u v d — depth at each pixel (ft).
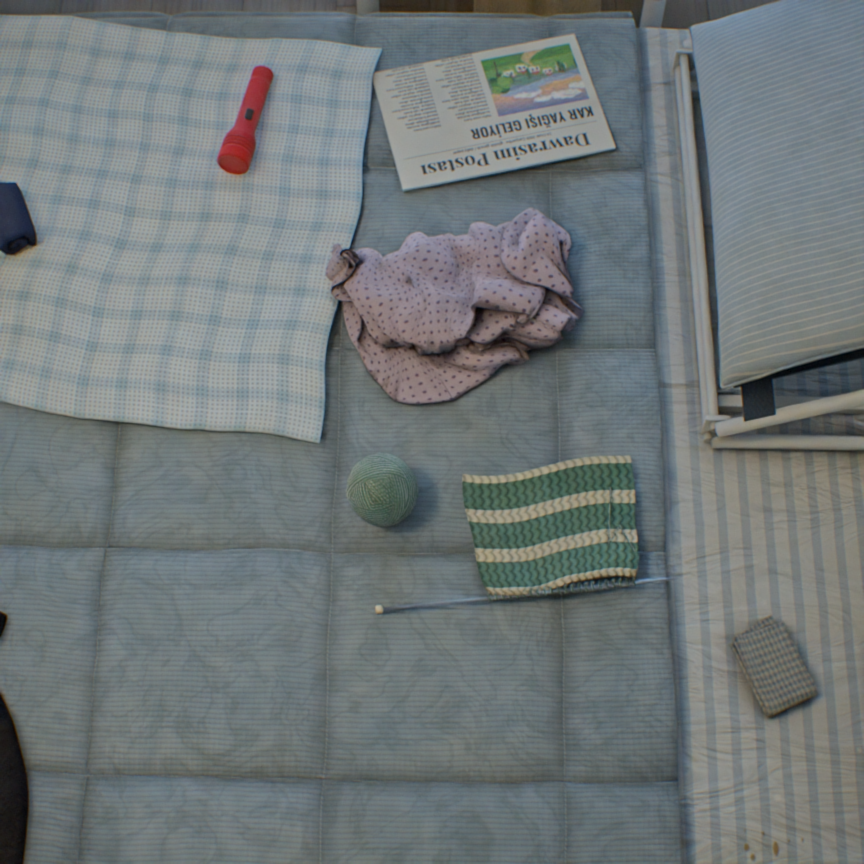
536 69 6.910
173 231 6.551
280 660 5.785
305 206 6.606
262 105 6.744
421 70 6.919
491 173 6.678
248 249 6.509
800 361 5.789
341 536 6.018
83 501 6.058
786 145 5.972
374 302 6.203
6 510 6.029
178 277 6.449
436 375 6.243
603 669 5.771
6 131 6.767
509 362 6.279
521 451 6.152
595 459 6.057
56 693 5.723
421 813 5.543
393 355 6.281
